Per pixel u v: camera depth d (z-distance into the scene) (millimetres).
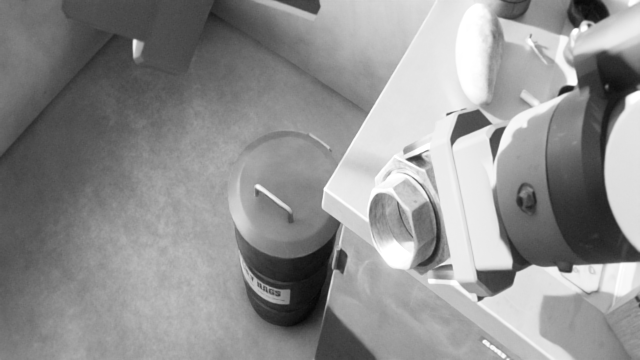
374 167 635
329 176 1164
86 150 1728
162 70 240
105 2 199
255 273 1239
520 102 694
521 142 281
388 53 1592
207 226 1613
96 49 1927
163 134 1766
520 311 556
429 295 686
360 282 795
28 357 1405
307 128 1796
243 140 1764
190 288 1520
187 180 1686
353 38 1648
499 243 325
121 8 203
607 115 237
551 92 705
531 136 274
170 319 1475
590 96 243
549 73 723
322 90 1876
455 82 705
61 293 1496
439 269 424
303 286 1259
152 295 1505
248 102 1839
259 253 1128
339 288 859
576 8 791
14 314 1459
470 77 665
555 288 570
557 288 570
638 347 516
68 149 1728
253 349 1446
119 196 1651
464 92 697
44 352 1414
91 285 1511
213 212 1636
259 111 1822
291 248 1089
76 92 1842
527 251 292
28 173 1680
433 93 694
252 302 1452
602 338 544
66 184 1665
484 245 340
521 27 765
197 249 1577
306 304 1378
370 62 1669
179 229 1605
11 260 1536
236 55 1941
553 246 270
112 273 1531
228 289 1523
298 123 1804
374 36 1584
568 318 554
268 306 1368
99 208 1629
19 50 1593
